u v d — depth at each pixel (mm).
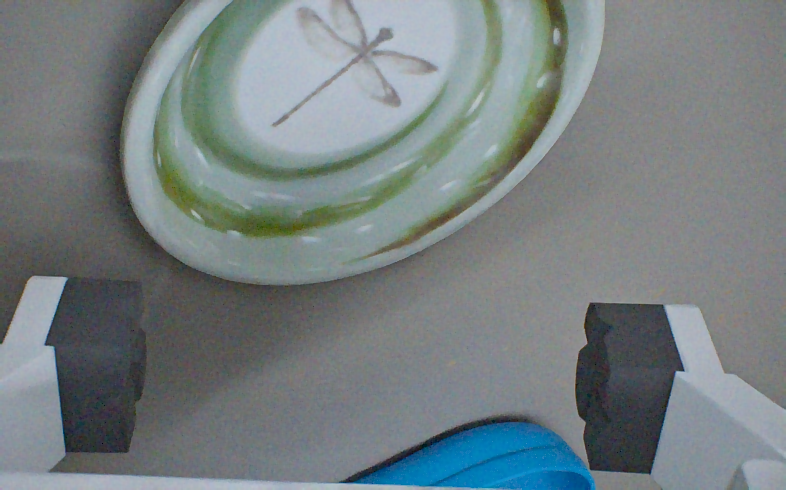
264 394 339
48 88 229
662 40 293
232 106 239
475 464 385
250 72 235
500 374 386
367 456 391
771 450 146
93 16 221
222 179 250
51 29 219
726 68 312
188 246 242
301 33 232
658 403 162
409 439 394
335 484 127
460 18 246
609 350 161
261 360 326
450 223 272
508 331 368
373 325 335
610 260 361
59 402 160
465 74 259
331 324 326
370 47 242
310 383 344
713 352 162
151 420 326
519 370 389
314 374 342
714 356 161
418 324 344
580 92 255
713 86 316
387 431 384
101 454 328
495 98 263
